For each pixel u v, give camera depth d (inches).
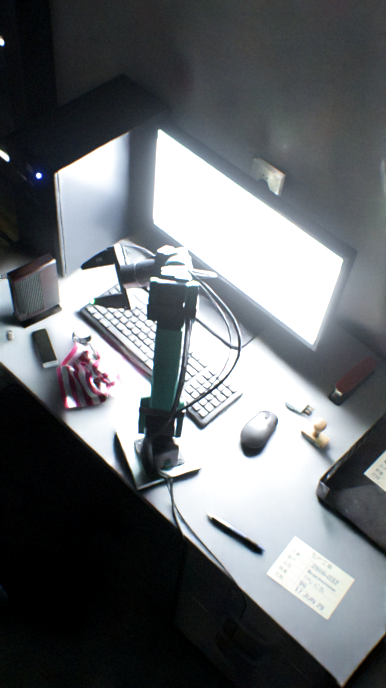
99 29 78.40
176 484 66.44
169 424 62.50
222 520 64.67
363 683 86.13
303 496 66.86
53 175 66.60
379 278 70.94
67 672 84.34
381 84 58.48
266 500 66.34
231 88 70.03
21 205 74.56
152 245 81.81
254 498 66.34
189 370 72.15
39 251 78.00
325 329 68.19
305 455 69.16
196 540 63.75
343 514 65.72
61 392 69.29
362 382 73.83
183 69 73.06
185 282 58.34
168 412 61.65
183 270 62.11
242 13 63.98
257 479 67.39
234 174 64.43
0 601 67.86
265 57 65.02
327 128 64.79
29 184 70.79
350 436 70.68
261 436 68.25
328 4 57.64
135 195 77.98
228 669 81.86
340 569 63.39
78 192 70.60
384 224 66.61
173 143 67.25
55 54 86.48
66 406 68.80
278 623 60.52
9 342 73.22
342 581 62.83
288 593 61.92
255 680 77.12
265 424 68.91
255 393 72.42
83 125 70.37
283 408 71.75
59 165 67.14
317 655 59.38
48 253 76.75
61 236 72.96
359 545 64.76
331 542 64.70
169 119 74.01
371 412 72.36
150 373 72.02
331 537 64.95
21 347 73.02
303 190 71.20
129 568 91.47
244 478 67.33
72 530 74.75
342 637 60.32
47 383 71.03
